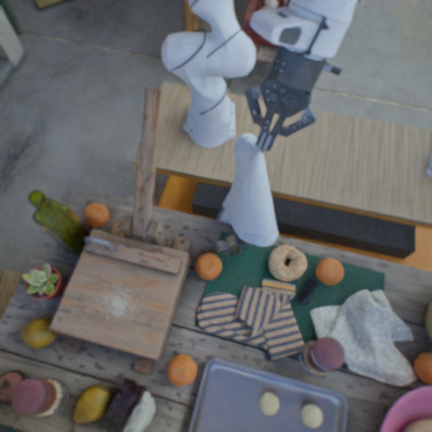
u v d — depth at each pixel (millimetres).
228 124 1242
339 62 2314
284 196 1234
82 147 2037
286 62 530
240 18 2090
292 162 1262
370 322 799
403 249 1522
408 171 1247
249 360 826
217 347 838
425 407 767
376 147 1289
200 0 906
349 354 803
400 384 796
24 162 1995
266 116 600
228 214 880
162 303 795
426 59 2326
